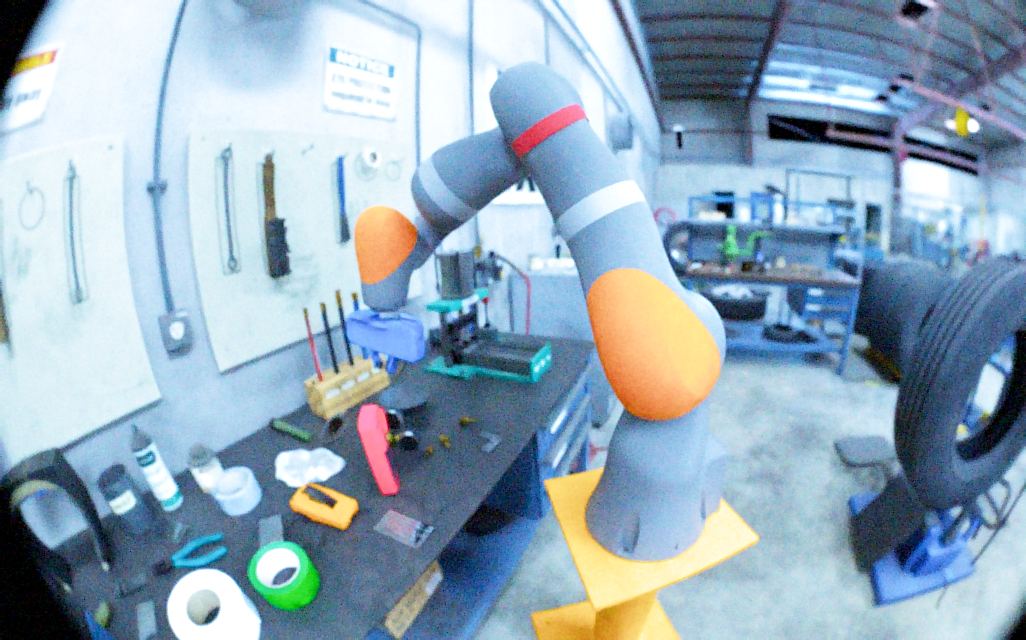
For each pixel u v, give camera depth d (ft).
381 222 1.951
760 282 8.366
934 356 2.089
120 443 1.121
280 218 2.405
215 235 2.015
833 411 6.301
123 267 1.240
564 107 1.387
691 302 1.390
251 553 1.182
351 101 3.252
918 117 27.390
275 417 2.690
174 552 0.890
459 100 5.142
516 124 1.428
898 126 33.480
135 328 1.353
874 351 8.389
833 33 22.006
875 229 31.241
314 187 2.922
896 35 16.486
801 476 4.708
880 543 2.374
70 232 0.719
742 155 49.764
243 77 1.993
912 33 14.556
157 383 1.570
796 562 3.095
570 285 6.612
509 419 2.832
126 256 1.259
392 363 2.282
